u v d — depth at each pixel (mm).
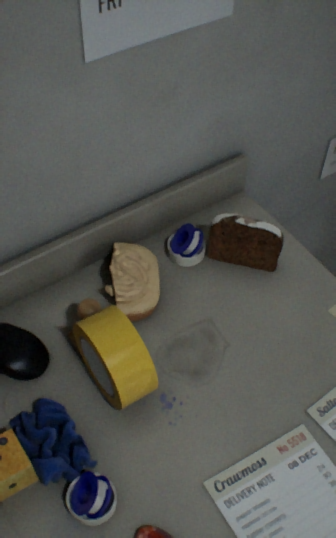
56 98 657
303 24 808
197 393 746
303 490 665
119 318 676
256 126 911
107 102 705
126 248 840
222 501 657
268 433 712
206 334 801
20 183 713
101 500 623
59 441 691
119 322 672
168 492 666
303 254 892
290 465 684
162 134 800
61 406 721
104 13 612
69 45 618
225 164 912
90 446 700
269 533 634
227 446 702
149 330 804
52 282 848
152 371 670
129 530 638
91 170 769
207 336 799
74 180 763
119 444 702
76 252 834
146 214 868
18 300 832
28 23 571
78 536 632
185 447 701
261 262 859
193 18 687
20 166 694
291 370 767
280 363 774
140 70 700
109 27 628
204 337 798
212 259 883
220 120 851
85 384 752
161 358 777
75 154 733
